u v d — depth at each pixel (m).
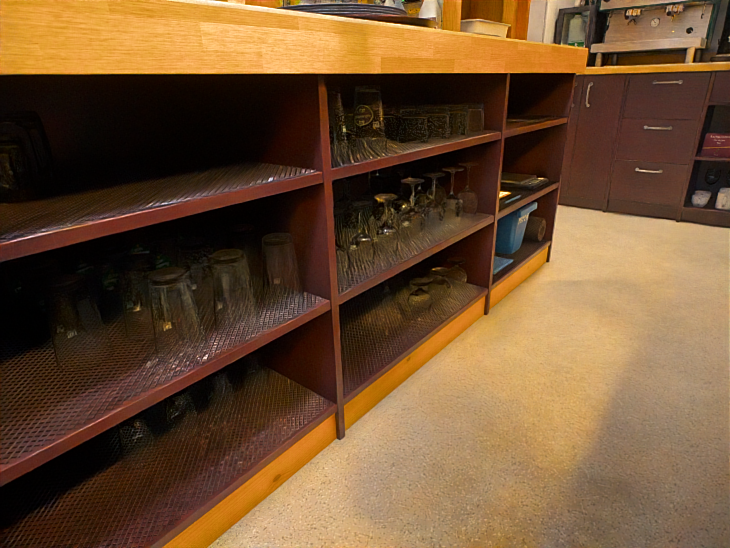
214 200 0.731
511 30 1.985
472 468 1.074
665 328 1.645
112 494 0.890
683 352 1.500
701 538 0.898
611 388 1.336
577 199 3.192
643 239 2.542
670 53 3.036
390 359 1.298
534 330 1.654
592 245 2.473
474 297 1.656
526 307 1.822
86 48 0.521
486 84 1.487
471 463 1.088
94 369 0.784
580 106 2.954
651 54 3.099
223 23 0.642
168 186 0.800
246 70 0.686
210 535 0.904
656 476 1.039
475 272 1.737
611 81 2.803
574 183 3.124
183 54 0.608
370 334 1.424
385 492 1.017
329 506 0.987
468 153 1.603
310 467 1.089
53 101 0.971
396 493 1.014
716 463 1.070
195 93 1.092
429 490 1.019
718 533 0.907
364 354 1.322
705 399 1.281
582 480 1.034
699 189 3.155
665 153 2.743
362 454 1.123
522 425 1.203
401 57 0.964
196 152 1.169
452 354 1.523
